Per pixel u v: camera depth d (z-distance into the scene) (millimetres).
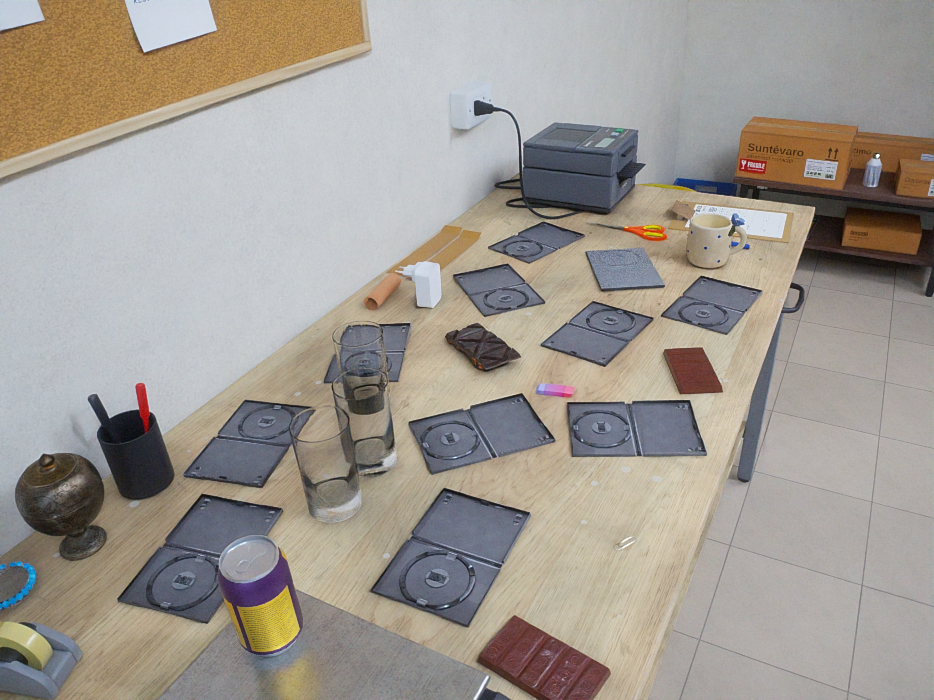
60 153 888
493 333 1294
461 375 1226
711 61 3457
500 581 856
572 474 1005
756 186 3166
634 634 783
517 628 787
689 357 1212
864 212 3225
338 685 693
